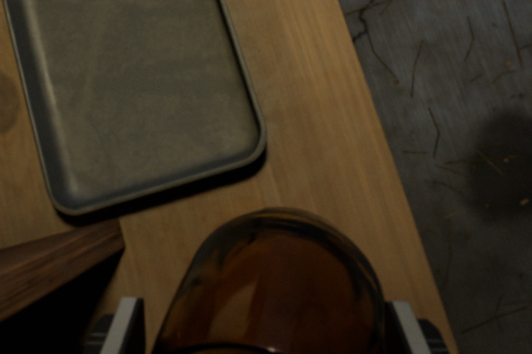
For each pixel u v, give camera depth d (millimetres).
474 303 1034
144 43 407
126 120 402
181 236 385
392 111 1118
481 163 1066
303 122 377
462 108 1088
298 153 374
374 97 1130
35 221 411
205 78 393
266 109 384
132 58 408
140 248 390
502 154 1060
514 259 1029
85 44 418
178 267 382
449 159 1081
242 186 380
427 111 1103
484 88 1084
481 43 1097
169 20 405
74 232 374
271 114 382
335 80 376
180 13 404
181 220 386
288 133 378
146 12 410
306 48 383
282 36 388
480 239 1048
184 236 384
